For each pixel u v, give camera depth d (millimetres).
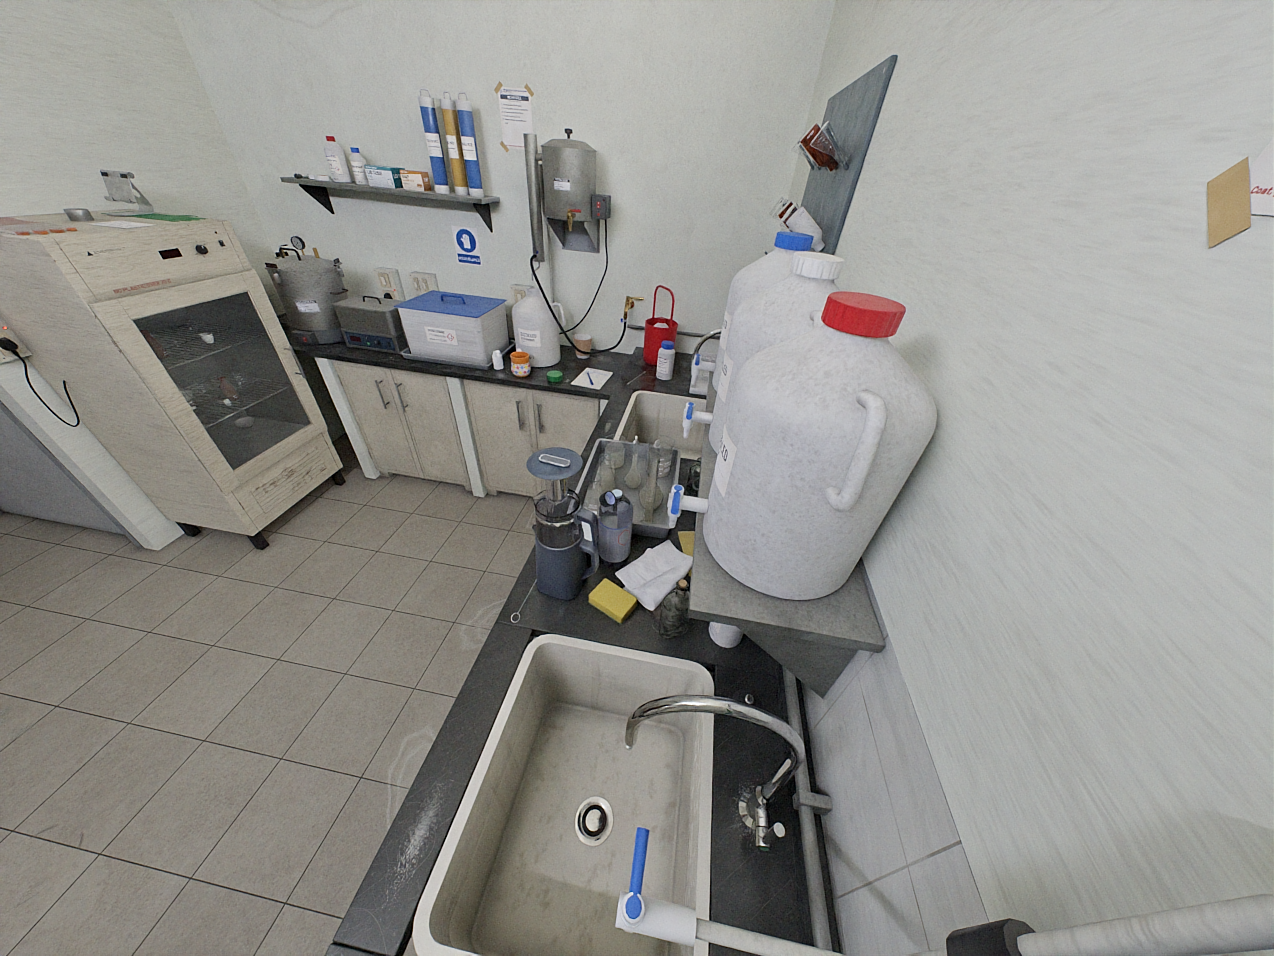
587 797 904
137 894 1150
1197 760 216
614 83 1710
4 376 1521
